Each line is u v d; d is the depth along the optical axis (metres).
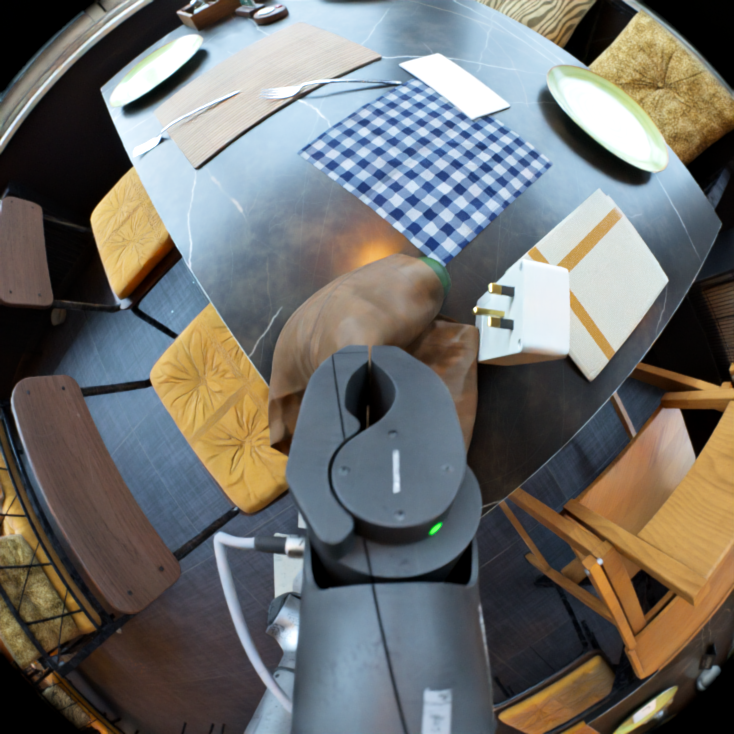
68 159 0.648
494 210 0.309
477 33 0.315
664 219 0.292
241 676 1.072
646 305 0.290
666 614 0.279
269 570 1.069
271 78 0.330
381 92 0.322
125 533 0.357
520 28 0.309
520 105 0.309
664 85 0.335
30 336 1.002
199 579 1.090
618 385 0.297
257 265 0.326
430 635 0.069
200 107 0.329
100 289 1.152
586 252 0.297
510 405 0.306
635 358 0.295
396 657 0.063
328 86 0.328
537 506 0.512
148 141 0.348
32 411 0.306
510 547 1.010
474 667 0.064
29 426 0.290
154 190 0.342
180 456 1.101
